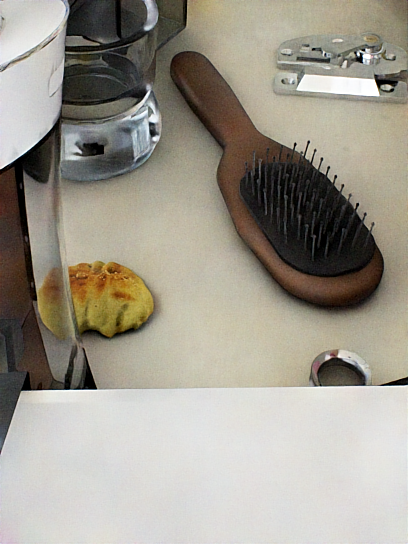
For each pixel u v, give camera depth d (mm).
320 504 75
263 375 493
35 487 79
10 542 72
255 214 549
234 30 730
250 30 730
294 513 74
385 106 661
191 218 578
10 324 144
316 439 85
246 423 88
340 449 83
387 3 761
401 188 599
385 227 574
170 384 488
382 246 562
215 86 645
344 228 515
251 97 668
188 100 648
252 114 653
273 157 558
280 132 639
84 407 93
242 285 538
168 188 597
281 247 529
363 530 72
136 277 513
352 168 613
